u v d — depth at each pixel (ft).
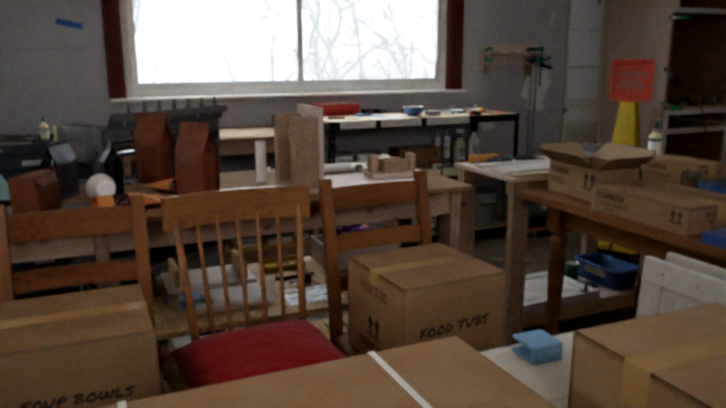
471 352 3.662
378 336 5.830
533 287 10.609
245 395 3.203
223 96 13.791
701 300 4.612
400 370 3.452
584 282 11.151
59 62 12.592
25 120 12.557
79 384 4.428
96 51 12.818
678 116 18.812
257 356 5.213
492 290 5.755
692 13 17.463
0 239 5.385
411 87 16.015
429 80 16.208
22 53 12.303
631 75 12.860
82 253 6.064
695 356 3.026
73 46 12.634
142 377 4.596
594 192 7.654
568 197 8.394
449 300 5.556
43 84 12.557
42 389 4.336
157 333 6.526
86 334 4.486
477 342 5.794
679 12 15.987
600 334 3.283
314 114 7.049
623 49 17.475
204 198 6.065
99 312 4.870
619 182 7.835
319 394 3.210
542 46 16.725
